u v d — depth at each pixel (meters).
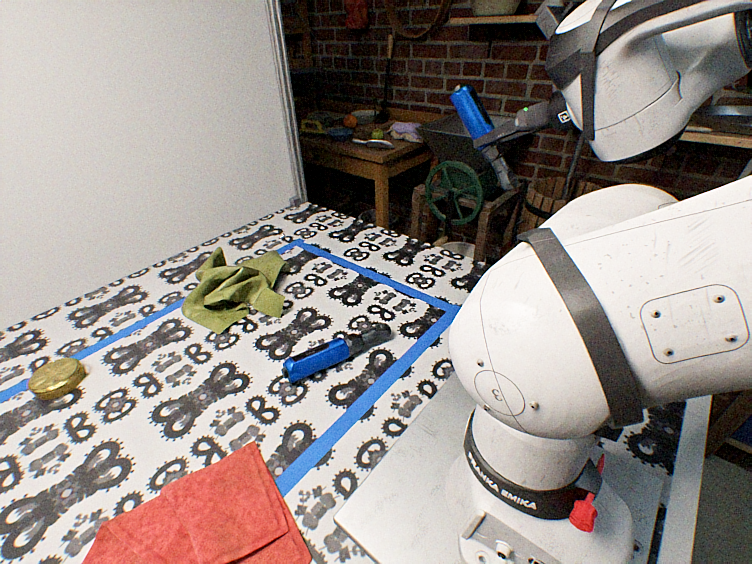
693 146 1.461
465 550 0.418
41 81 0.705
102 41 0.751
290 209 1.256
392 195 2.601
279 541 0.451
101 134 0.805
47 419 0.609
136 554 0.442
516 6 1.504
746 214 0.163
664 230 0.179
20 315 0.811
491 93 1.855
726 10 0.287
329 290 0.873
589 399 0.177
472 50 1.818
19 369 0.702
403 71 2.105
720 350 0.166
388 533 0.443
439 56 1.935
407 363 0.681
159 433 0.581
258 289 0.835
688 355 0.170
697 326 0.166
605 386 0.171
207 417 0.602
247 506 0.475
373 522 0.454
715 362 0.169
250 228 1.150
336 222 1.164
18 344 0.758
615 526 0.372
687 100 0.384
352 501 0.474
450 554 0.424
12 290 0.785
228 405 0.619
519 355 0.184
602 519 0.368
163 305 0.848
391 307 0.814
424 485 0.487
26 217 0.760
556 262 0.195
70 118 0.756
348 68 2.337
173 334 0.767
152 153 0.895
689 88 0.380
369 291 0.864
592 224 0.231
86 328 0.792
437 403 0.589
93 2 0.720
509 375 0.189
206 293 0.813
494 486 0.363
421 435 0.545
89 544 0.459
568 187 1.575
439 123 1.815
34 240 0.783
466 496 0.413
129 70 0.802
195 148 0.968
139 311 0.833
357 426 0.579
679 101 0.384
